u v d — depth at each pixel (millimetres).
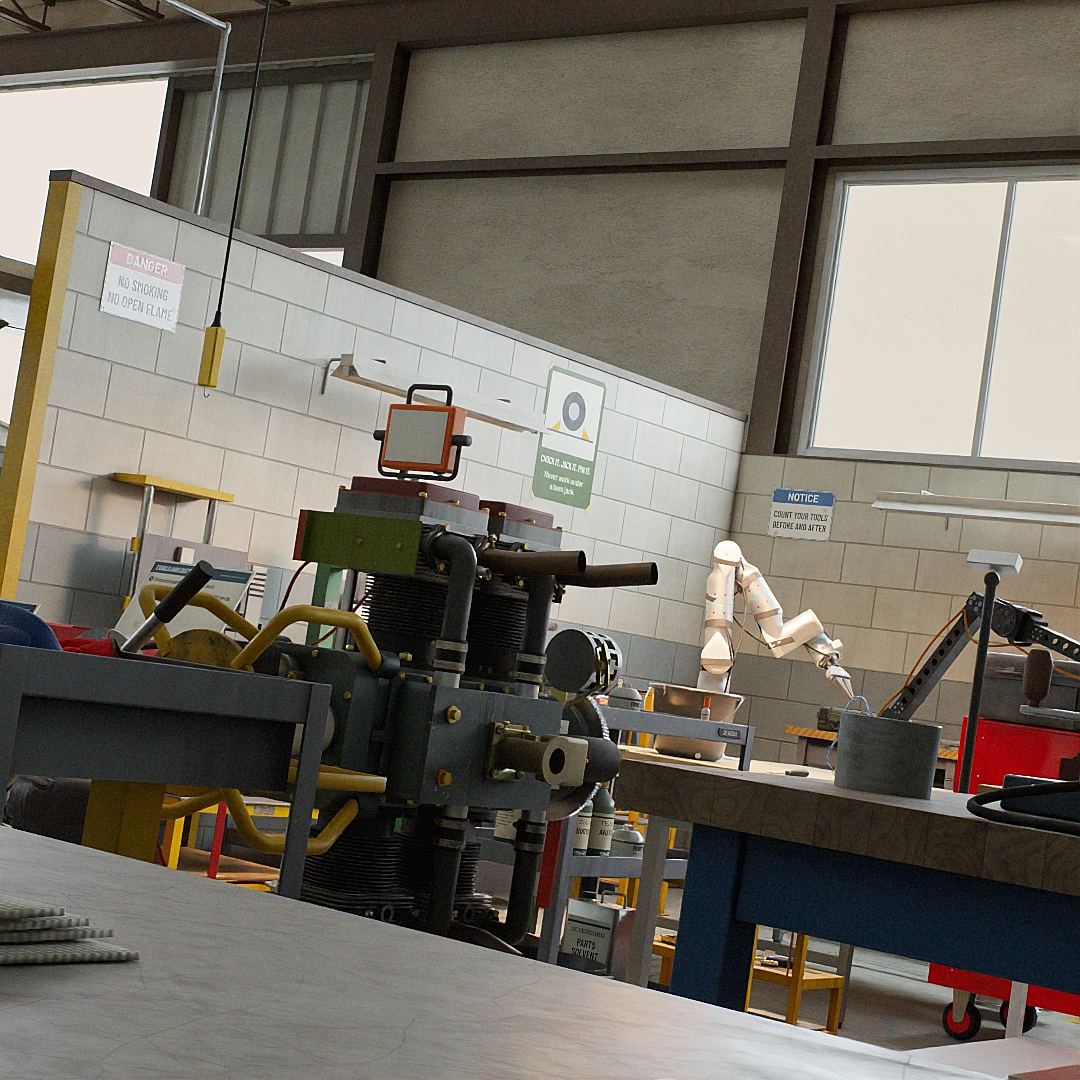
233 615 3491
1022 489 9875
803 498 10567
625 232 11658
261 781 2542
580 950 5625
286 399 8176
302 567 3756
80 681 2262
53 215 7274
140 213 7518
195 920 380
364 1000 320
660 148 11596
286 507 8223
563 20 12035
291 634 8301
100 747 2337
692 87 11525
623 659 10131
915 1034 6750
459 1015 320
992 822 1436
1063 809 1731
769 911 1588
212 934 366
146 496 7461
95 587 7489
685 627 10540
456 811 3504
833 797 1505
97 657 2279
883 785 1709
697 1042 328
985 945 1482
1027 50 10347
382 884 3524
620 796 1614
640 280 11551
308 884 3509
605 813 5220
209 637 3246
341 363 8002
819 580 10451
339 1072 263
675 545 10411
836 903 1556
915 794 1715
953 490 10086
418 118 12707
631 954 3931
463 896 3698
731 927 1604
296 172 13553
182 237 7685
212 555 7674
